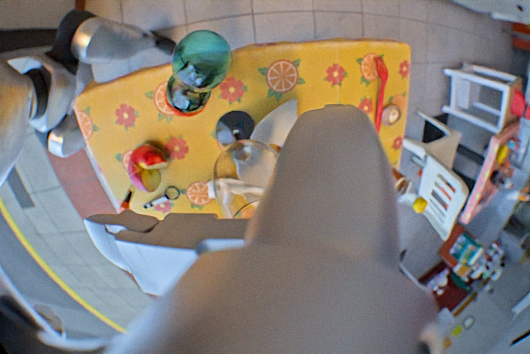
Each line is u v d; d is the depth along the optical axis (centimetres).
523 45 176.3
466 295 317.3
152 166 28.7
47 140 25.0
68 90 24.6
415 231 251.6
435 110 166.3
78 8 53.2
